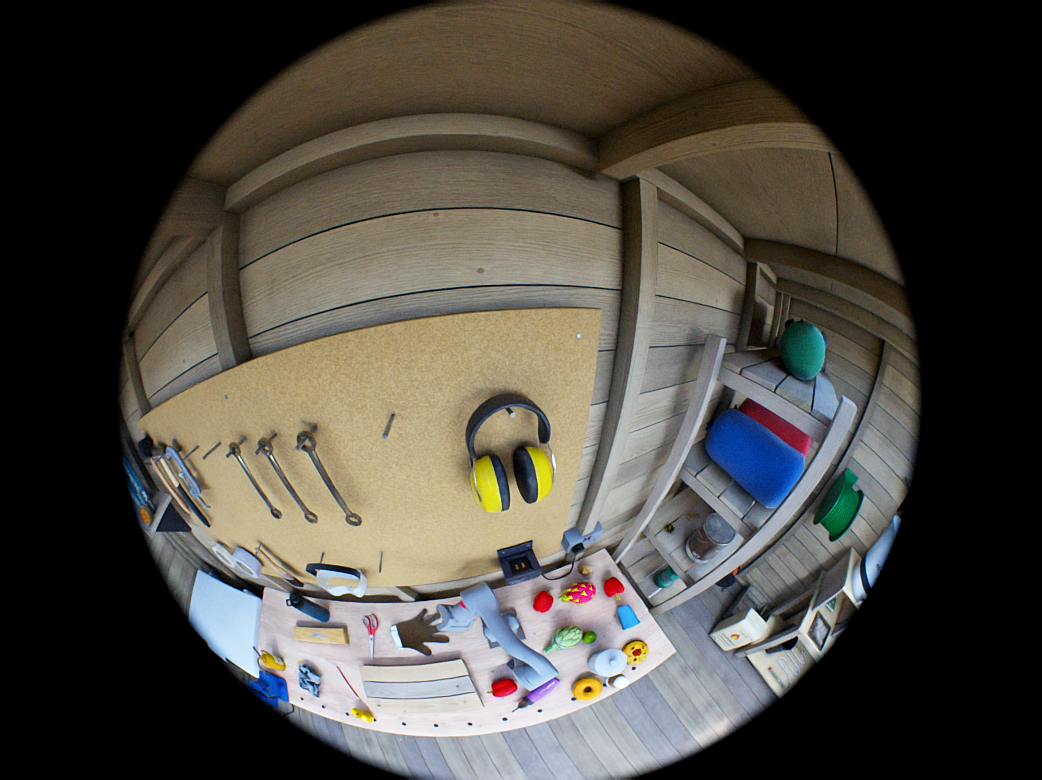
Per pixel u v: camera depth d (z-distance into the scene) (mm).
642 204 267
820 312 452
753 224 268
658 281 399
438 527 401
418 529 387
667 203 315
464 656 423
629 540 831
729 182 173
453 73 61
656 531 742
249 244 127
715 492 485
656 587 763
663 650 350
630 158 170
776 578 559
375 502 326
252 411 185
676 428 679
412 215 228
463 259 281
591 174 263
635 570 886
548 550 611
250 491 215
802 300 548
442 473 344
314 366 211
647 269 326
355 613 474
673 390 574
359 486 302
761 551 809
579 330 314
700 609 843
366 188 183
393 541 383
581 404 376
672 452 613
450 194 230
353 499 308
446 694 250
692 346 528
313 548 324
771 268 495
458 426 317
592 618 558
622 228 326
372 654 331
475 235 270
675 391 580
